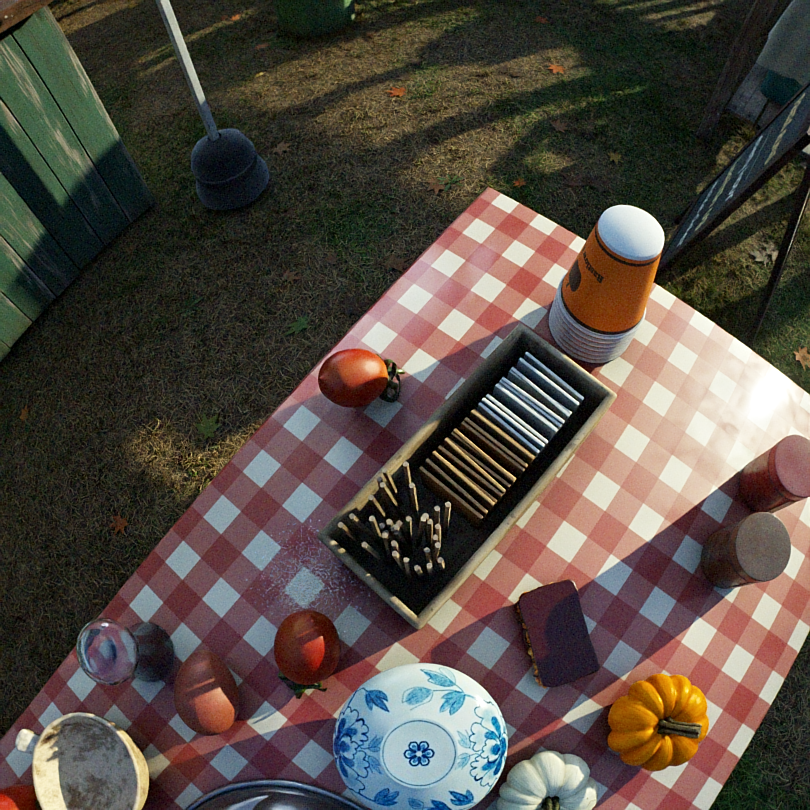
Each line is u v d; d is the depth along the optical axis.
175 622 0.493
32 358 1.679
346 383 0.508
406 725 0.364
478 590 0.493
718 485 0.512
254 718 0.457
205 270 1.747
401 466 0.481
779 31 1.267
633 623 0.470
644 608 0.474
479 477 0.460
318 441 0.555
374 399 0.538
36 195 1.424
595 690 0.450
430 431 0.479
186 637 0.488
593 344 0.537
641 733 0.387
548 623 0.459
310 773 0.435
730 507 0.502
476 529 0.506
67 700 0.462
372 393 0.524
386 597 0.424
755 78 1.763
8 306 1.568
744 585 0.438
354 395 0.514
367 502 0.472
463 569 0.429
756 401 0.542
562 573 0.493
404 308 0.607
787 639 0.446
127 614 0.497
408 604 0.484
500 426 0.483
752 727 0.417
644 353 0.571
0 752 0.441
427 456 0.533
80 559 1.416
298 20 2.163
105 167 1.588
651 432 0.538
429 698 0.376
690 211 1.532
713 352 0.567
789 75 1.341
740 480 0.509
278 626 0.489
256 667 0.475
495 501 0.454
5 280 1.502
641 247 0.431
